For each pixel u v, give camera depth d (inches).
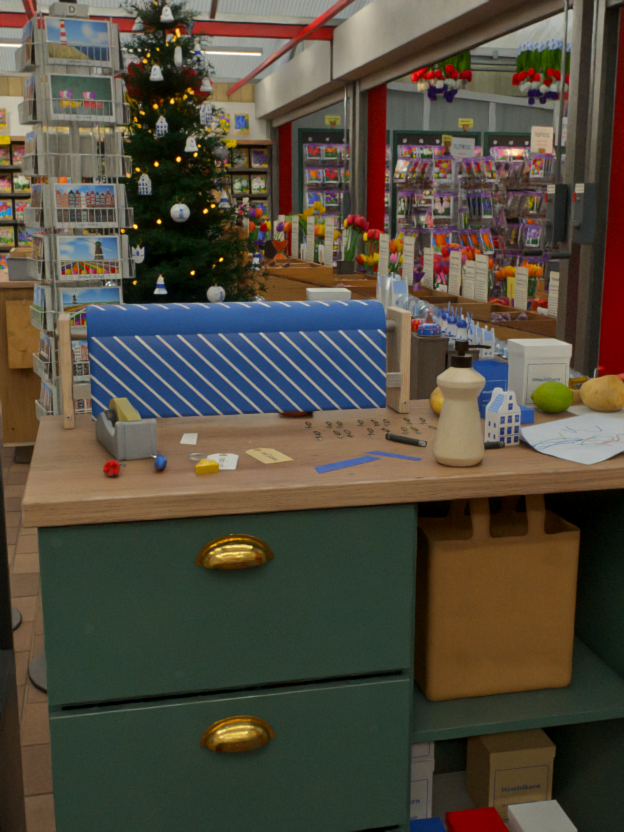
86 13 92.52
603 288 146.66
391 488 51.81
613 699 61.59
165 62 121.62
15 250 194.06
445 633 60.18
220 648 52.14
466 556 59.50
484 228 301.91
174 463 54.79
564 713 59.88
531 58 329.71
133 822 53.08
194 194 128.26
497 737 73.91
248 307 65.04
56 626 49.89
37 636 114.71
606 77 140.41
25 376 185.88
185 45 123.50
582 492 68.67
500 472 53.18
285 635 52.83
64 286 101.18
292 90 310.90
